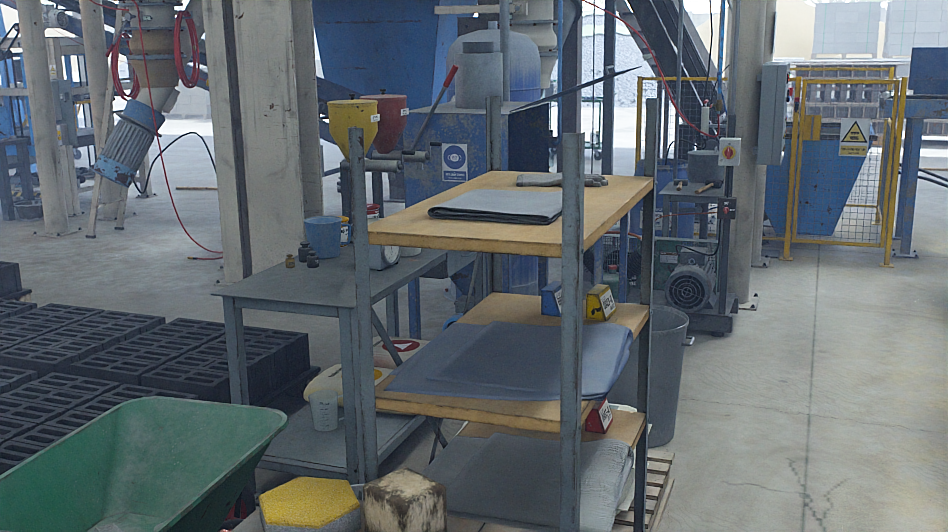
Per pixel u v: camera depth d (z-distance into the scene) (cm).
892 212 698.7
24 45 823.5
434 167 490.9
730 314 555.6
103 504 287.8
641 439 287.7
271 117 642.9
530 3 653.8
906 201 729.1
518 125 548.4
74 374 433.2
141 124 750.8
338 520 189.2
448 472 247.4
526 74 596.7
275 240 665.4
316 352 540.9
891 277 678.5
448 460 254.7
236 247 679.7
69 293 671.5
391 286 360.1
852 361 513.0
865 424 432.9
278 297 345.1
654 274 603.3
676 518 353.5
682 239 595.5
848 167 727.7
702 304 550.4
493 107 279.0
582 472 245.5
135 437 303.8
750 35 573.0
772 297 634.1
